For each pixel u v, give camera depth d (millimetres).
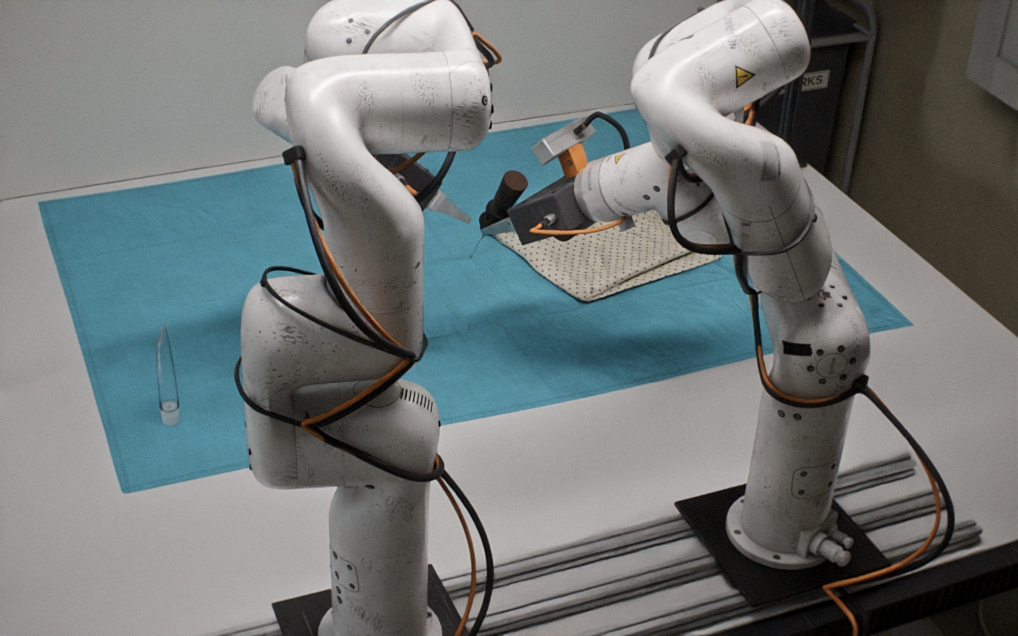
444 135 1231
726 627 1555
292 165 1192
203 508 1683
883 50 3126
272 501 1698
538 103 2559
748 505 1609
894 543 1644
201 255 2146
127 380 1882
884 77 3141
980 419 1879
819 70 3087
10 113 2198
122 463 1743
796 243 1383
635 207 1697
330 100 1192
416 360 1260
